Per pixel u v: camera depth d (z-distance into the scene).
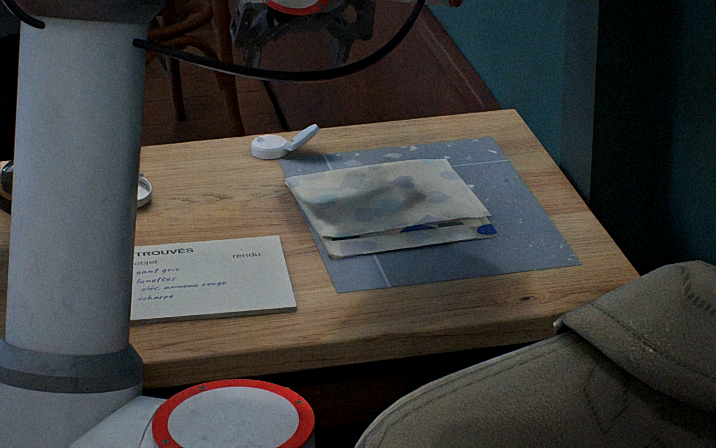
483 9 2.576
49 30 1.342
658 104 1.955
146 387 1.727
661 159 1.967
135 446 1.365
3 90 3.117
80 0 1.322
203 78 4.456
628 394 0.836
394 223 1.938
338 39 1.983
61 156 1.352
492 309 1.788
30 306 1.376
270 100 4.332
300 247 1.907
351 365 2.260
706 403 0.830
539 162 2.072
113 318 1.389
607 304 0.828
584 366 0.832
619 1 1.893
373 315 1.783
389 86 3.153
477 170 2.055
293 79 1.403
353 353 1.755
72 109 1.346
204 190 2.028
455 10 2.723
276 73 1.394
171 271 1.855
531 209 1.969
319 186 2.019
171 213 1.981
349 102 3.504
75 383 1.369
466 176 2.043
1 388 1.385
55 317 1.371
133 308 1.792
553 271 1.851
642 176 1.989
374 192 2.003
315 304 1.804
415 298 1.810
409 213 1.958
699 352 0.826
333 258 1.881
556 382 0.832
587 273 1.846
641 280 0.832
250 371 1.742
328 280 1.845
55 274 1.366
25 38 1.359
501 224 1.941
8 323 1.398
